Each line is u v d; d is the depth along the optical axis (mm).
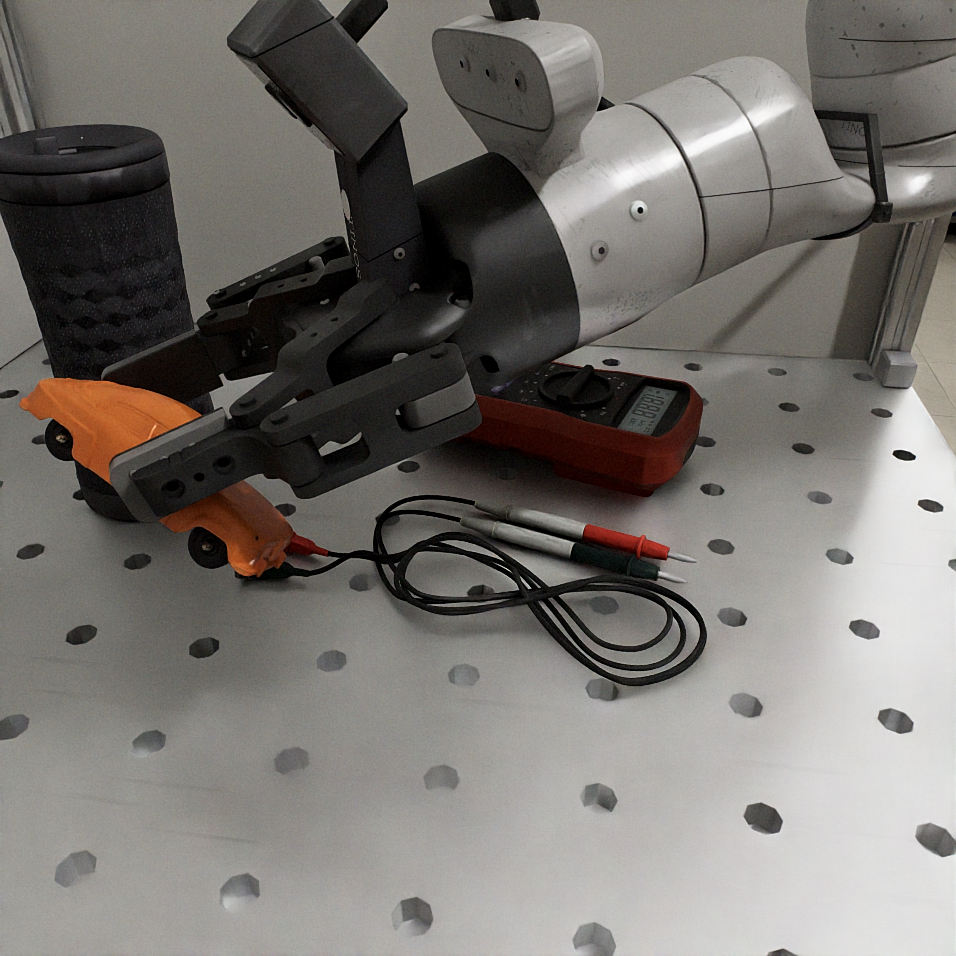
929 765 303
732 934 252
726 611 374
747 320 577
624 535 401
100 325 374
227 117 555
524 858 273
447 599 363
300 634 360
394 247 272
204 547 261
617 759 305
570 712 324
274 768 303
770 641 355
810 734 314
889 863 271
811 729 316
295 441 234
